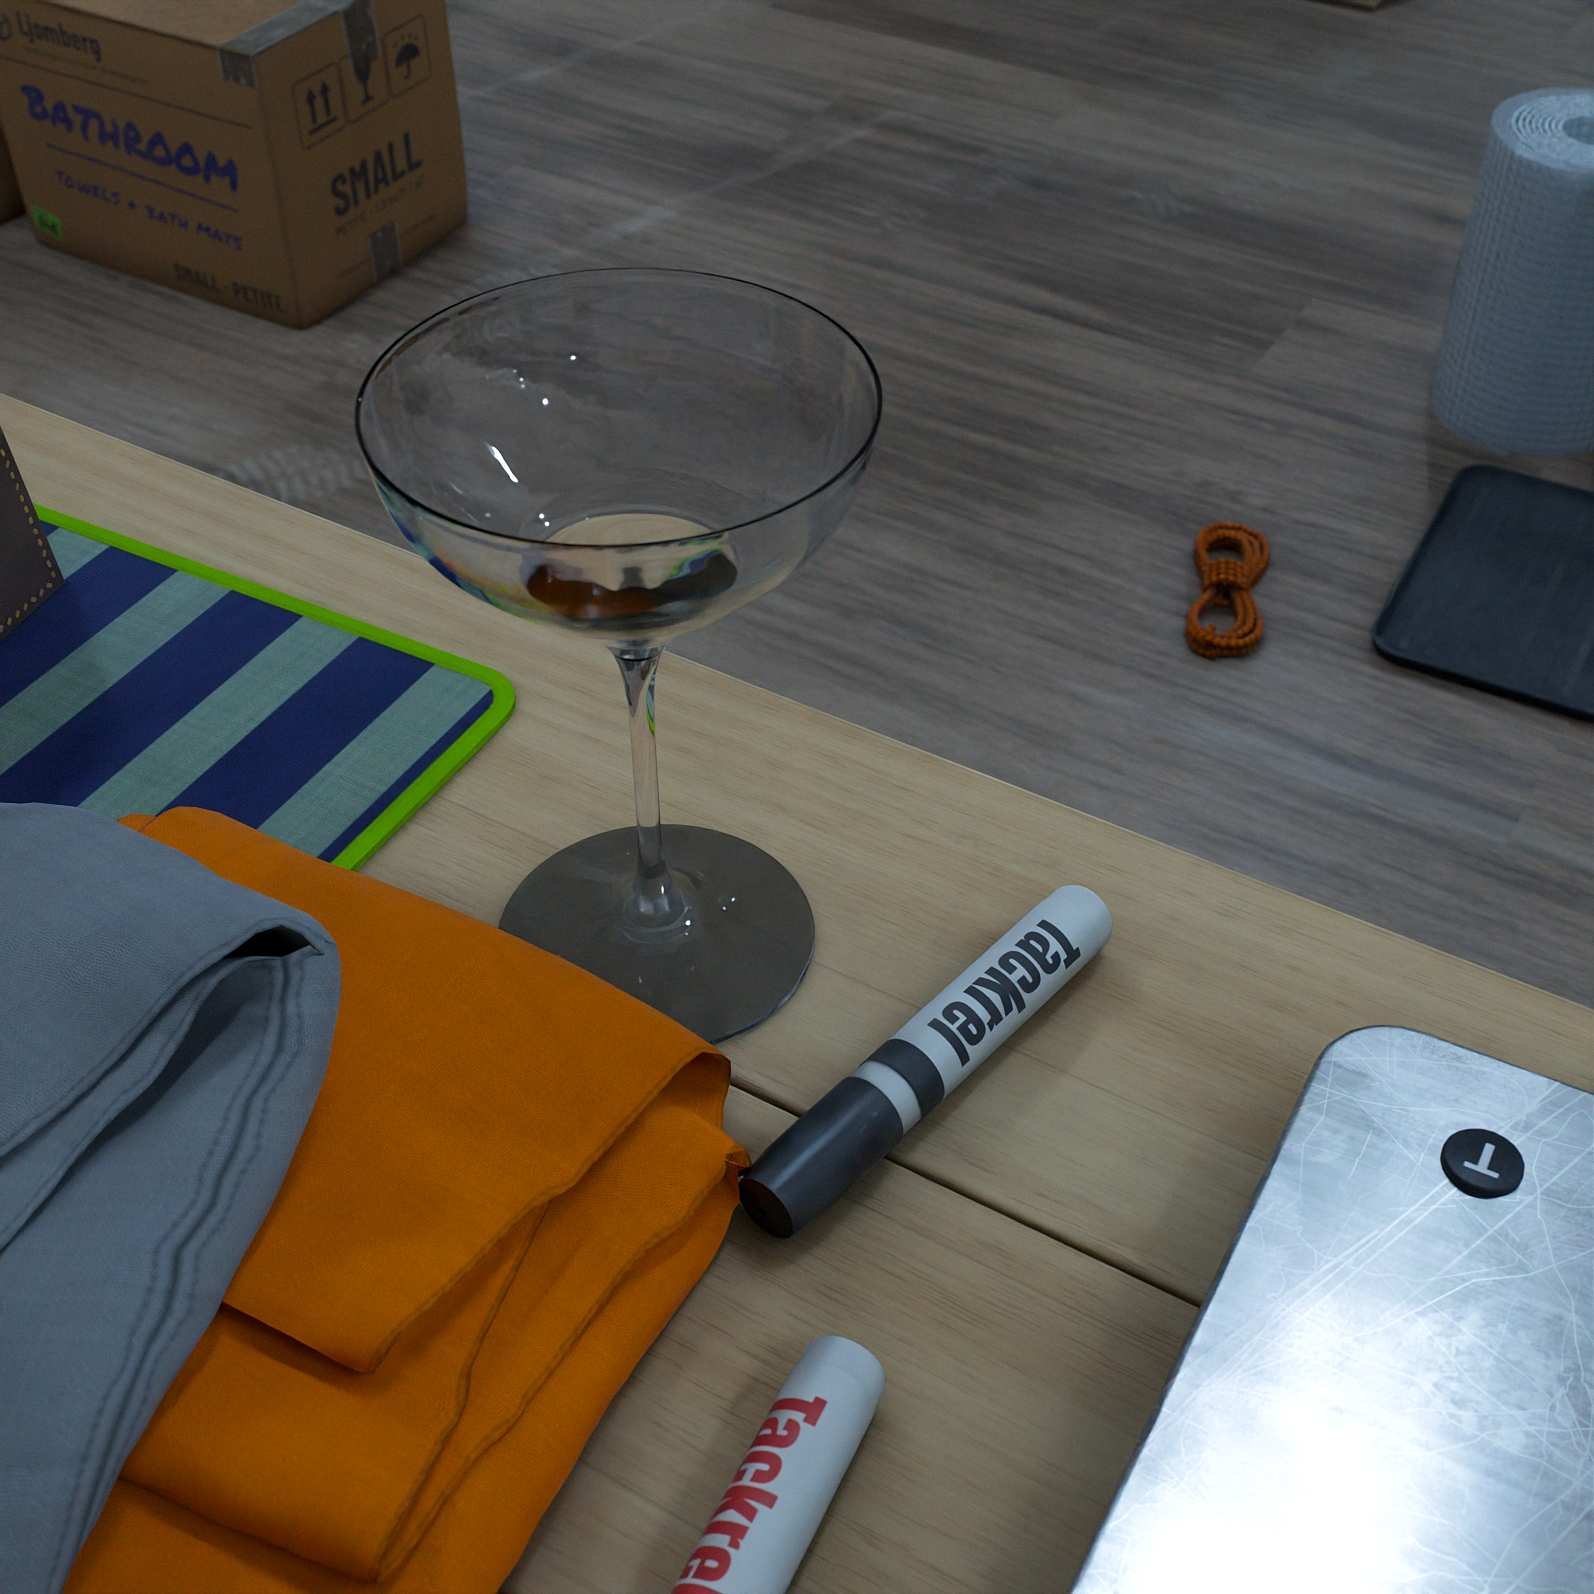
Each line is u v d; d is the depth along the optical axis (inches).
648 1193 18.48
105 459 28.60
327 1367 16.66
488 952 19.67
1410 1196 18.16
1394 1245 17.78
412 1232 17.32
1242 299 92.35
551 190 100.17
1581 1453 16.34
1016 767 69.25
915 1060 19.62
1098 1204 19.36
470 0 117.40
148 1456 15.64
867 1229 19.15
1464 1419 16.56
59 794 23.40
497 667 25.24
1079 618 75.24
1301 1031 20.92
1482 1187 18.11
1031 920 21.05
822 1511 16.61
